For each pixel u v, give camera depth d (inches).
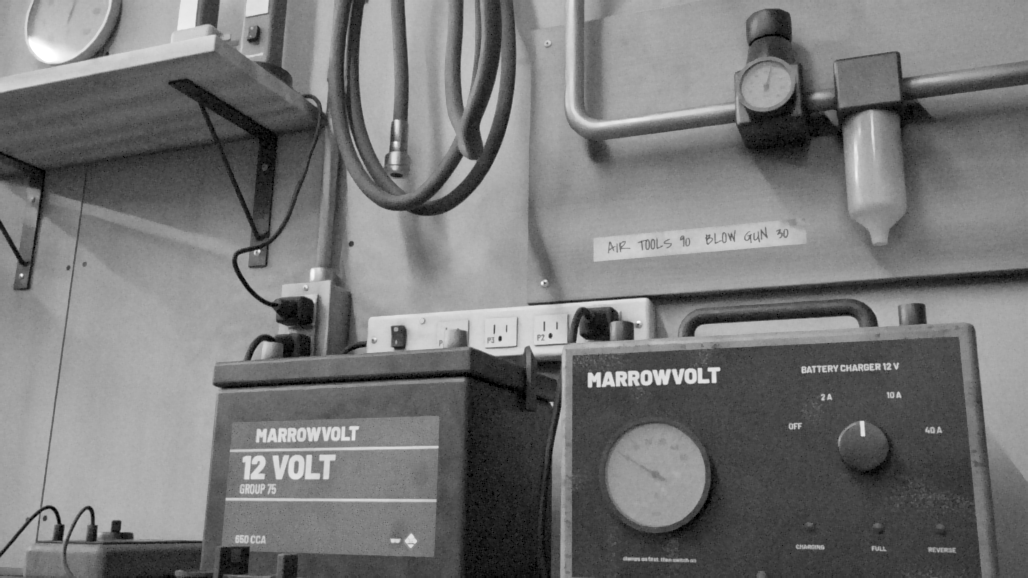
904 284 33.30
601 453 25.89
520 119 40.46
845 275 33.41
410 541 27.38
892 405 23.51
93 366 45.88
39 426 46.23
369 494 28.26
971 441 22.71
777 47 34.13
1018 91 32.74
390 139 39.38
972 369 23.08
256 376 30.82
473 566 27.16
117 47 50.41
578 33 37.78
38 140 46.11
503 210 39.74
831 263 33.68
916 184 33.25
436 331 38.13
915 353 23.60
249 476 30.10
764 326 34.72
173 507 42.29
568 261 37.36
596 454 25.93
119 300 46.25
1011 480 30.72
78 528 43.93
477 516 27.64
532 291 37.62
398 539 27.54
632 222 36.77
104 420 44.86
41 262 48.76
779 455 24.20
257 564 29.26
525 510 30.79
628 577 24.86
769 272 34.40
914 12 34.68
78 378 46.04
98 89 40.51
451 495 27.22
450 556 26.80
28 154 47.91
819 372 24.32
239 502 30.03
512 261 39.04
